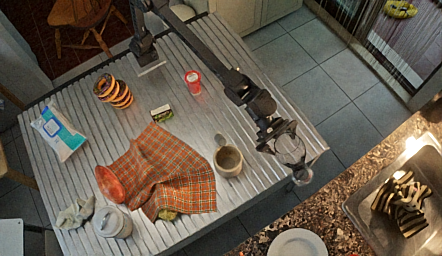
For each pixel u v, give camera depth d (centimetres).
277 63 241.8
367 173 110.5
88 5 223.0
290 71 238.3
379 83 231.1
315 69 238.3
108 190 110.0
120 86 126.9
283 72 238.1
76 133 123.0
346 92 228.7
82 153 125.8
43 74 228.8
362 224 102.4
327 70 237.6
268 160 121.7
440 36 250.9
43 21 276.0
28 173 210.4
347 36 248.0
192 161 122.6
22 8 287.5
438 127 116.8
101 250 108.8
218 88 136.4
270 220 191.9
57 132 121.5
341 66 238.8
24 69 195.3
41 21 276.2
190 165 122.0
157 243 109.7
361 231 101.2
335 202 106.7
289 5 243.6
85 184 120.1
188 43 92.1
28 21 278.0
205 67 141.4
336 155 208.1
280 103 132.1
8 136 224.1
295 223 104.3
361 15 227.1
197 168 121.0
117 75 141.8
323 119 220.0
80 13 219.4
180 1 232.7
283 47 248.3
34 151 126.9
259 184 117.8
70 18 215.9
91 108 134.9
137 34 121.5
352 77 234.2
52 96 138.7
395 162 111.2
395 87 225.7
